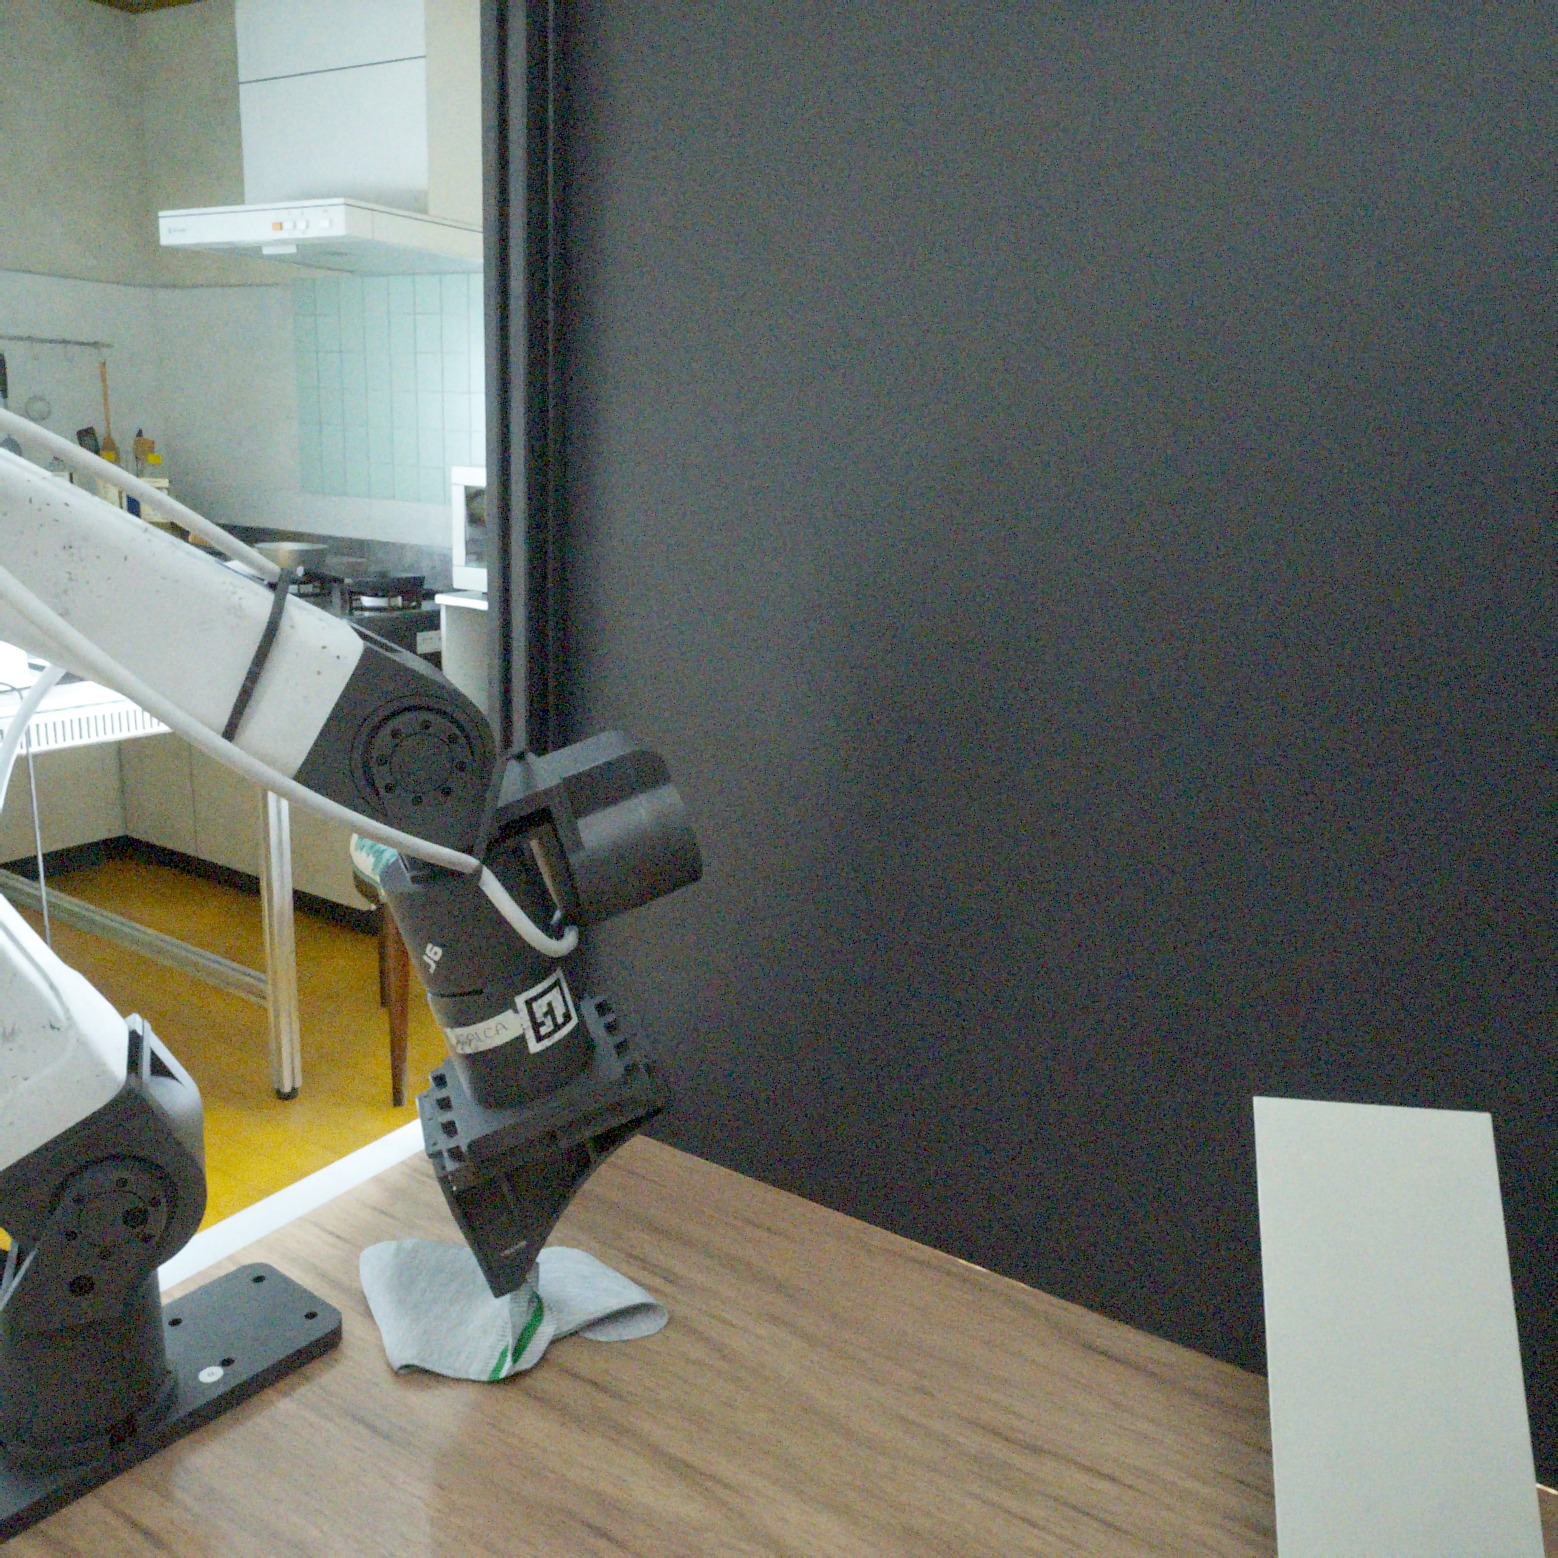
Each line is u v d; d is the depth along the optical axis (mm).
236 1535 484
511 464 685
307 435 3909
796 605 644
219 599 453
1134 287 531
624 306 665
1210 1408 571
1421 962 522
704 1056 731
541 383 688
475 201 3135
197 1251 650
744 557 655
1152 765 565
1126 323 536
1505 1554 460
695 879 562
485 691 3313
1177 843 565
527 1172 577
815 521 630
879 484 608
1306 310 500
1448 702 499
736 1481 519
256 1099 2502
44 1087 463
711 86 615
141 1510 493
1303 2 481
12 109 3726
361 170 3110
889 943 652
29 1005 461
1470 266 469
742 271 625
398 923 527
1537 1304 523
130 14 3955
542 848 539
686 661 686
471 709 490
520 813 516
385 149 3058
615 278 664
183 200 4013
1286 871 543
